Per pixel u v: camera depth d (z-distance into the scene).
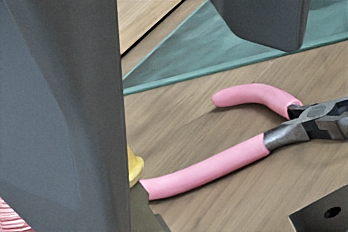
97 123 0.098
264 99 0.397
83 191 0.107
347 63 0.405
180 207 0.361
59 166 0.108
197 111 0.449
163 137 0.441
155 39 0.617
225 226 0.327
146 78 0.538
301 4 0.152
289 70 0.434
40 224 0.118
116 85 0.099
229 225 0.326
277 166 0.349
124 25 0.625
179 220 0.351
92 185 0.105
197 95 0.470
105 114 0.099
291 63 0.441
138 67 0.567
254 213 0.325
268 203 0.326
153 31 0.640
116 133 0.102
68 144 0.104
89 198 0.107
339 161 0.327
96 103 0.096
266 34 0.158
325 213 0.272
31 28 0.083
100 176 0.103
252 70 0.461
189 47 0.550
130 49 0.628
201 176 0.363
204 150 0.400
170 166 0.404
